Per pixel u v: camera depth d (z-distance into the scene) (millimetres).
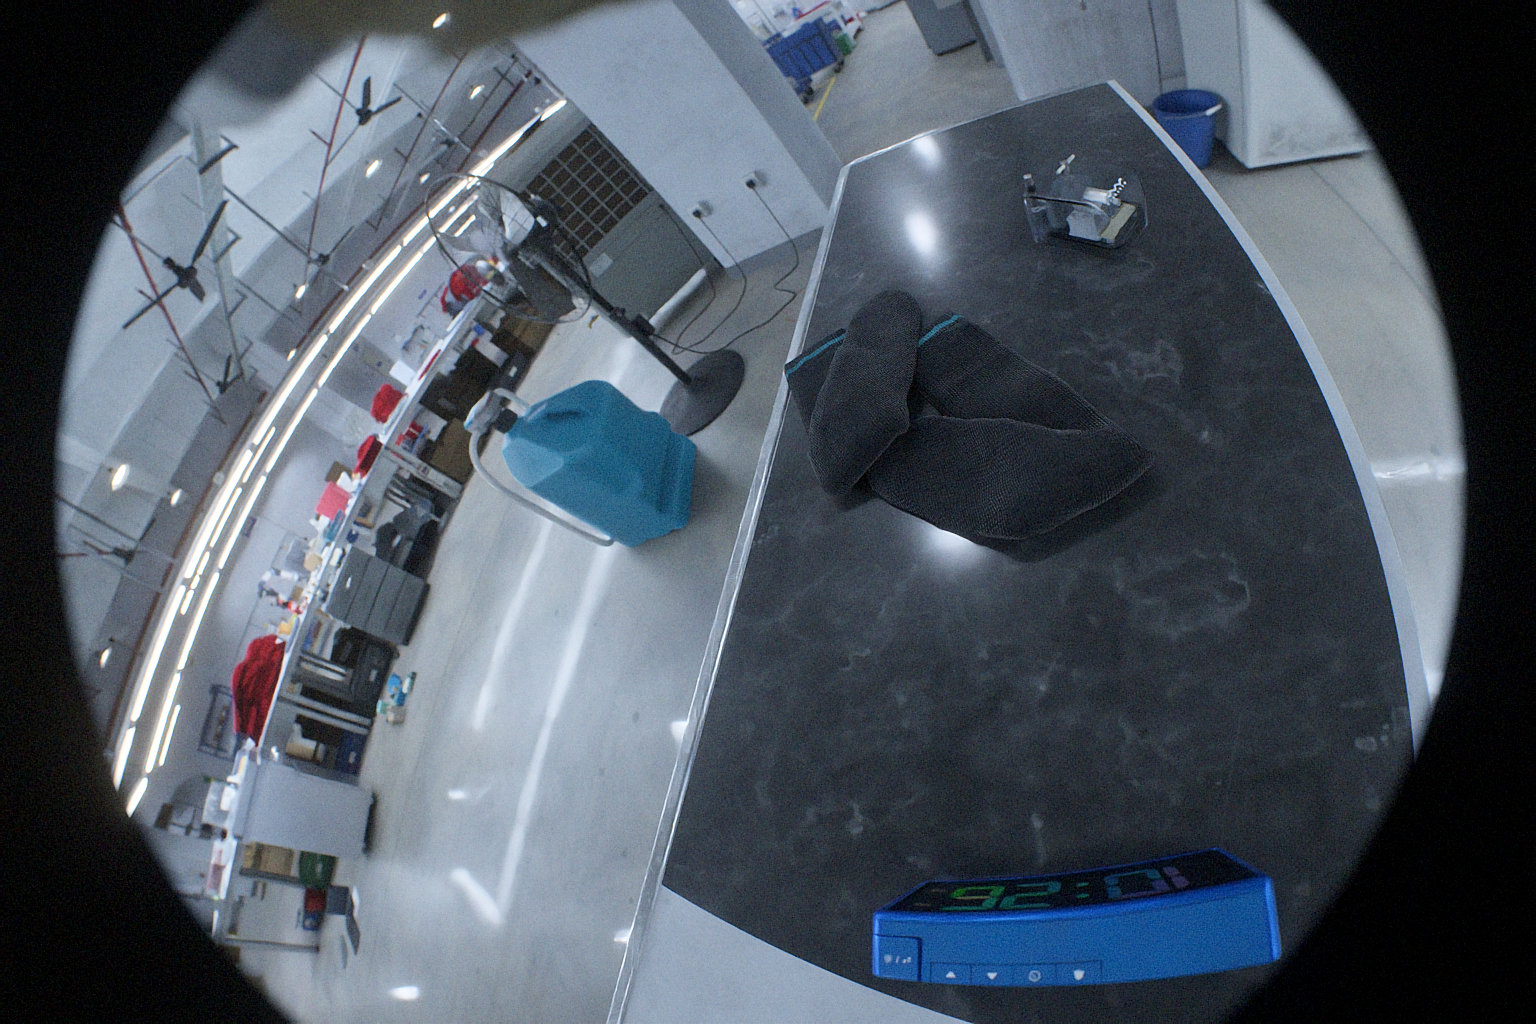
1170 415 209
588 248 2462
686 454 1991
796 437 379
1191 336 217
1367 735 91
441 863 1745
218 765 5807
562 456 1539
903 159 525
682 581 1724
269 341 7670
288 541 8030
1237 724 131
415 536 4105
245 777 1806
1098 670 182
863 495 314
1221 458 182
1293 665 125
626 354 3156
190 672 5771
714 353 2382
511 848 1536
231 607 6762
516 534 2829
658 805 1293
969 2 2261
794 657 284
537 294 1708
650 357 2880
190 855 3759
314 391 4280
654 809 1292
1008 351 288
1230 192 1050
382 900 1906
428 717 2500
